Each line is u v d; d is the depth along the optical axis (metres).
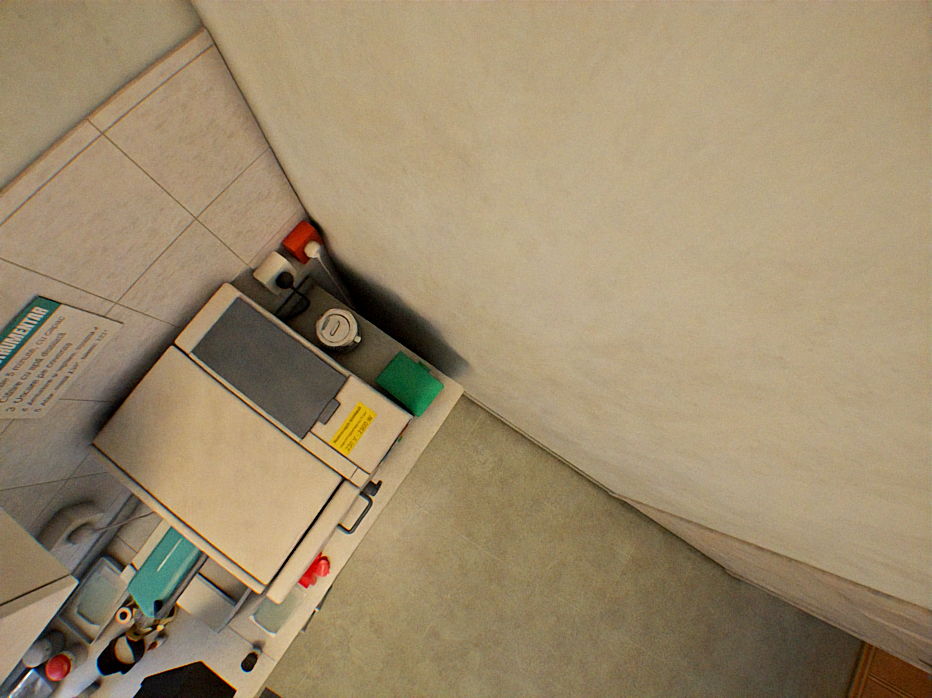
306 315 1.050
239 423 0.631
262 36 0.358
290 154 0.596
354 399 0.666
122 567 0.832
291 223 0.812
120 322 0.544
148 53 0.368
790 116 0.166
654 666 1.724
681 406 0.532
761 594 1.871
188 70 0.412
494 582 1.746
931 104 0.129
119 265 0.489
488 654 1.661
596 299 0.433
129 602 0.822
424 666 1.617
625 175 0.261
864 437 0.327
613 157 0.254
